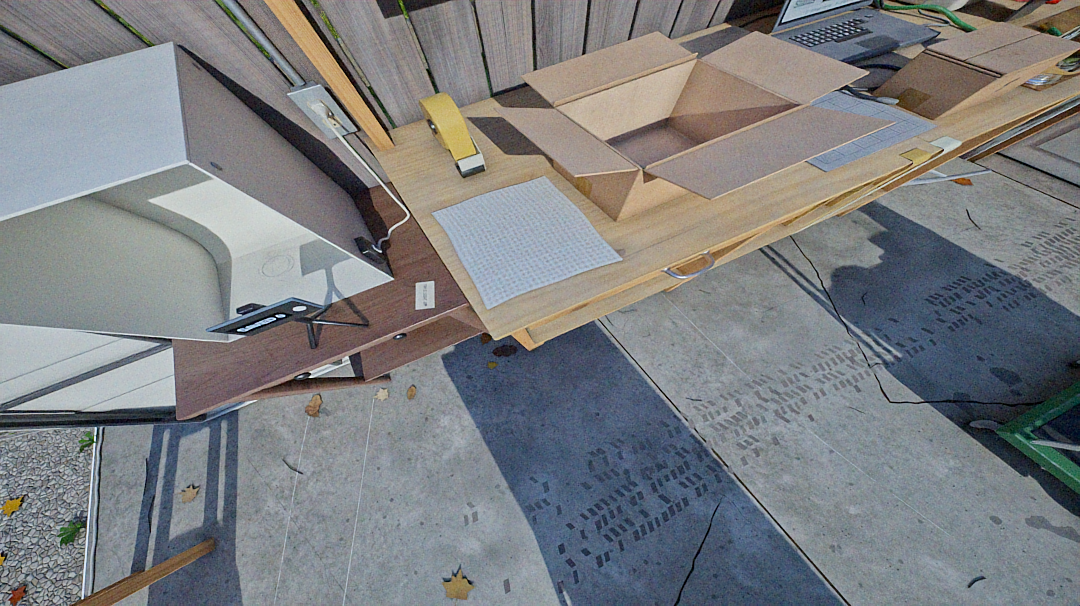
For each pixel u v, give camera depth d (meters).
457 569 0.965
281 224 0.764
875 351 1.175
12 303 0.391
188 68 0.422
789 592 0.880
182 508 1.111
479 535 1.002
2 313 0.377
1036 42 0.511
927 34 0.680
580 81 0.472
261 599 0.969
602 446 1.096
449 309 0.633
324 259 0.721
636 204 0.477
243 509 1.094
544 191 0.567
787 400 1.118
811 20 0.733
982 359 1.131
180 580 1.010
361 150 0.725
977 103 0.574
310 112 0.570
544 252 0.500
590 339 1.291
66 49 0.408
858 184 0.515
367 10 0.497
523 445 1.119
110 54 0.428
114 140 0.317
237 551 1.035
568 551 0.964
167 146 0.303
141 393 0.927
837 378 1.140
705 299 1.336
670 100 0.554
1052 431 0.882
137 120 0.333
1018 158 1.544
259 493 1.114
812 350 1.196
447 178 0.606
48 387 0.761
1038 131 1.399
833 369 1.157
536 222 0.532
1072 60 0.543
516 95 0.727
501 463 1.097
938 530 0.917
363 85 0.597
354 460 1.141
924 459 1.002
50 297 0.427
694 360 1.215
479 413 1.185
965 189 1.502
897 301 1.262
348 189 0.816
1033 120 1.359
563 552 0.963
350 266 0.704
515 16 0.595
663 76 0.490
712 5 0.754
